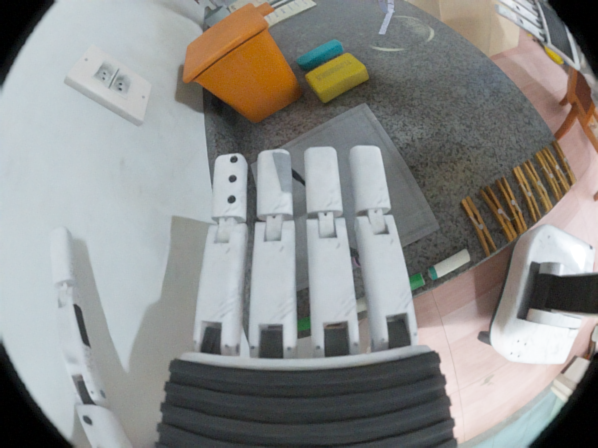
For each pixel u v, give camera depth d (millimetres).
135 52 221
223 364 54
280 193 95
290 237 89
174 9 391
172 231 205
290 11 474
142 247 165
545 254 477
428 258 238
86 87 126
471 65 257
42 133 83
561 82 646
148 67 246
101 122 154
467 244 221
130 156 184
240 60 262
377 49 335
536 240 510
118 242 143
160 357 129
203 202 270
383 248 83
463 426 614
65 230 71
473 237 220
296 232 307
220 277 80
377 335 67
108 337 100
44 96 79
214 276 80
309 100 360
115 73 166
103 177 146
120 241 145
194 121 322
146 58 244
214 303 75
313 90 344
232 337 69
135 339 119
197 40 284
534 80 824
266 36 242
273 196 95
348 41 366
